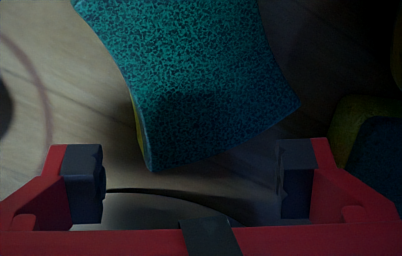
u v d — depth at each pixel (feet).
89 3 0.696
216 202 1.001
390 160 0.921
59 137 0.868
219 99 0.805
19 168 0.873
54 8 0.777
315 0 0.875
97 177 0.555
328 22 0.898
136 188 0.945
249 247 0.413
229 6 0.746
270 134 0.966
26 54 0.796
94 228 0.834
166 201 0.930
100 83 0.846
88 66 0.829
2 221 0.475
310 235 0.422
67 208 0.550
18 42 0.785
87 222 0.565
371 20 0.916
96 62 0.829
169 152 0.823
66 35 0.799
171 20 0.734
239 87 0.804
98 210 0.557
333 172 0.528
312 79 0.938
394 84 0.987
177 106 0.793
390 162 0.923
